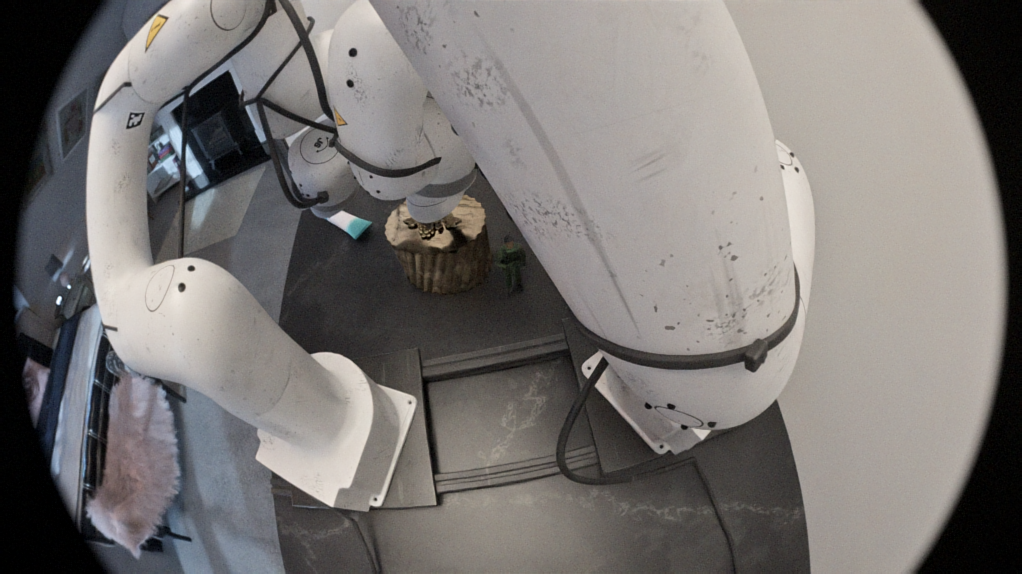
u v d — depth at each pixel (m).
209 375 0.154
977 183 0.054
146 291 0.135
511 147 0.073
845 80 0.161
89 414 0.667
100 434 0.702
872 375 0.195
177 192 2.590
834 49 0.155
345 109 0.203
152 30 0.084
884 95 0.121
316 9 0.368
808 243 0.126
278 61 0.219
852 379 0.226
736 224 0.062
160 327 0.130
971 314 0.071
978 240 0.061
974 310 0.068
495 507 0.341
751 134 0.052
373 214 0.593
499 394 0.412
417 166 0.251
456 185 0.333
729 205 0.060
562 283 0.106
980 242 0.060
